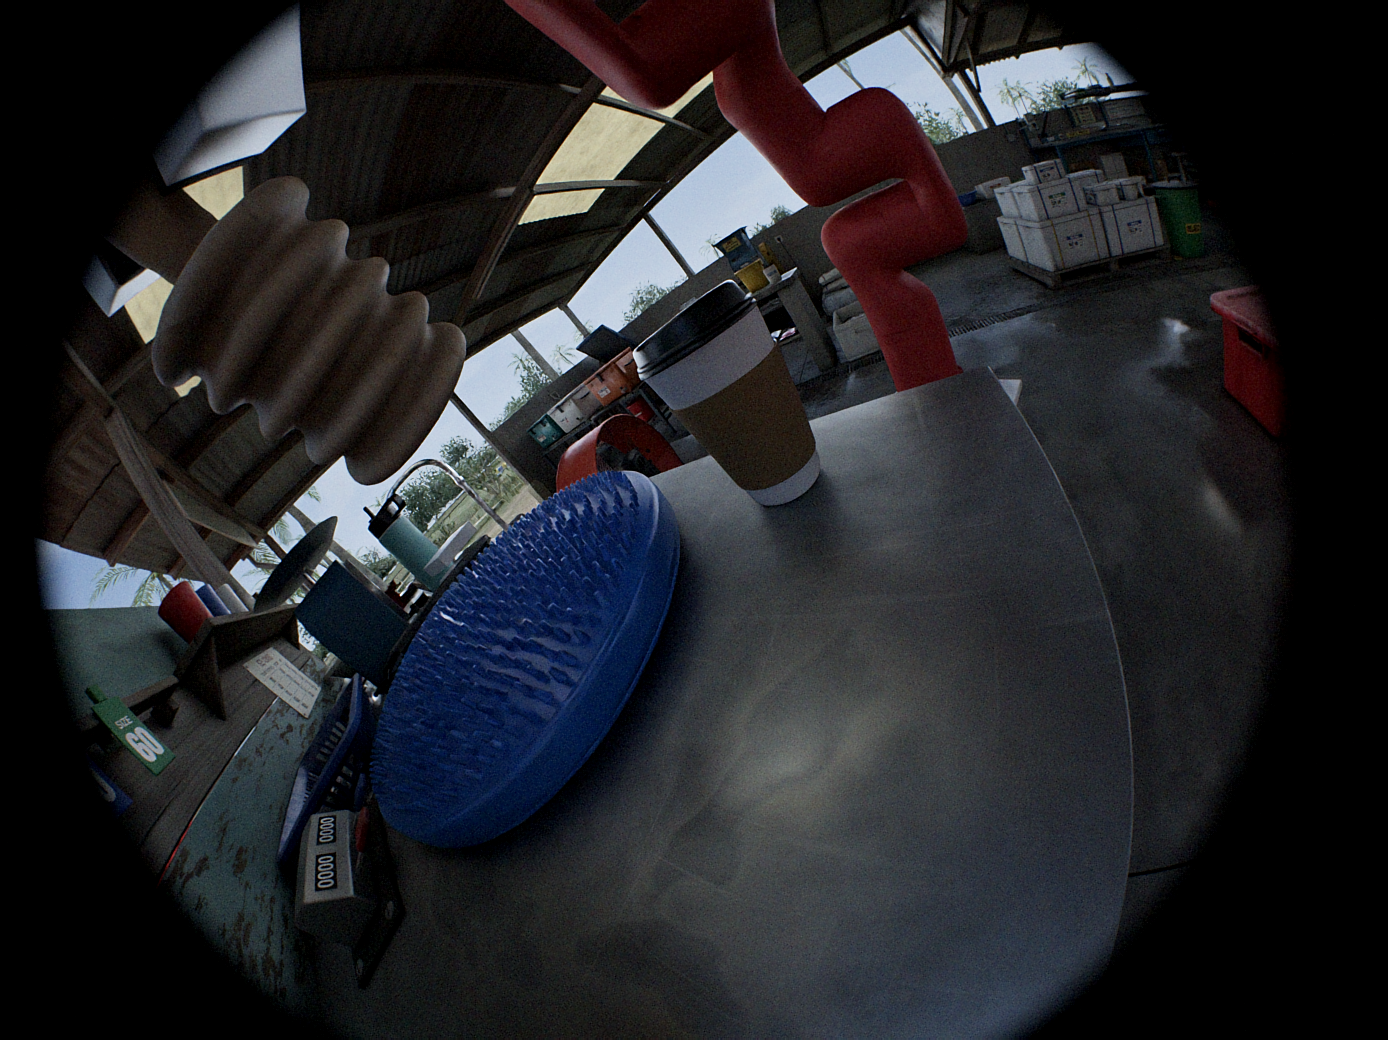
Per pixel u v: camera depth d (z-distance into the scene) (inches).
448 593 11.18
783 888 2.36
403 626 18.58
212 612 12.25
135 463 14.18
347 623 15.97
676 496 10.78
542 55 32.51
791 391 6.05
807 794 3.08
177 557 42.49
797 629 4.91
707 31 4.39
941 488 4.86
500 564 8.43
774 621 5.29
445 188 54.60
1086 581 2.39
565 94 45.01
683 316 4.98
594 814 4.29
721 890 2.63
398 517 22.56
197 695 7.81
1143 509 17.59
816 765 3.29
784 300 82.82
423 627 9.16
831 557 5.47
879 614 4.21
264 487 76.40
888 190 9.60
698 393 5.70
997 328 53.70
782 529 6.75
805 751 3.50
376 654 16.88
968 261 88.00
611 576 6.64
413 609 25.50
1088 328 34.28
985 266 76.96
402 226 55.32
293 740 14.02
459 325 114.65
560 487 52.40
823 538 5.89
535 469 178.95
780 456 6.35
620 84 5.97
